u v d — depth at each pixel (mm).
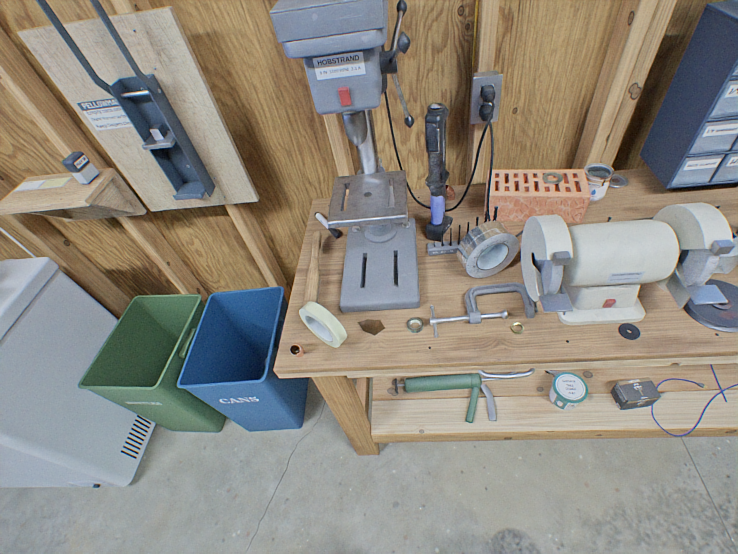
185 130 1022
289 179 1262
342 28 497
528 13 891
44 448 1189
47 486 1533
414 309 868
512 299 851
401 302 848
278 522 1396
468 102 1054
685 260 697
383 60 611
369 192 797
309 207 1352
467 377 1354
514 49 950
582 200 927
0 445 1099
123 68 903
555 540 1257
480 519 1322
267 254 1478
